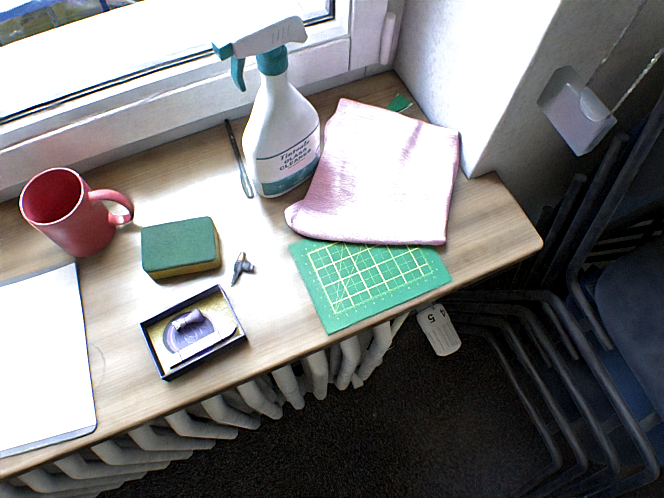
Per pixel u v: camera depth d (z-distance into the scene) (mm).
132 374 533
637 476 642
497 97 529
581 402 728
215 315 559
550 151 705
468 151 636
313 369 733
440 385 1337
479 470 1240
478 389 1333
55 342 542
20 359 532
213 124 686
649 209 797
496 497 1210
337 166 641
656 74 616
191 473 1223
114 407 516
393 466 1242
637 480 641
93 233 563
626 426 628
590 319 687
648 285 671
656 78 628
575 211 659
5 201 629
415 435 1278
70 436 498
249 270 591
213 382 532
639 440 614
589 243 631
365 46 645
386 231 596
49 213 577
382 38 640
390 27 617
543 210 701
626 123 743
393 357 1370
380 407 1309
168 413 526
